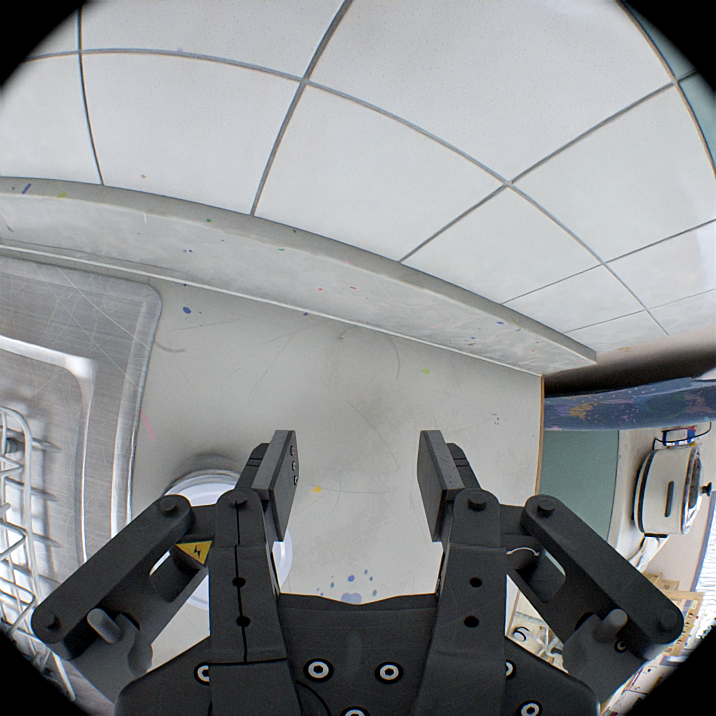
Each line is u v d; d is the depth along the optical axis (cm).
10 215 14.0
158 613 5.5
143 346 24.0
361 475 30.8
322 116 12.0
